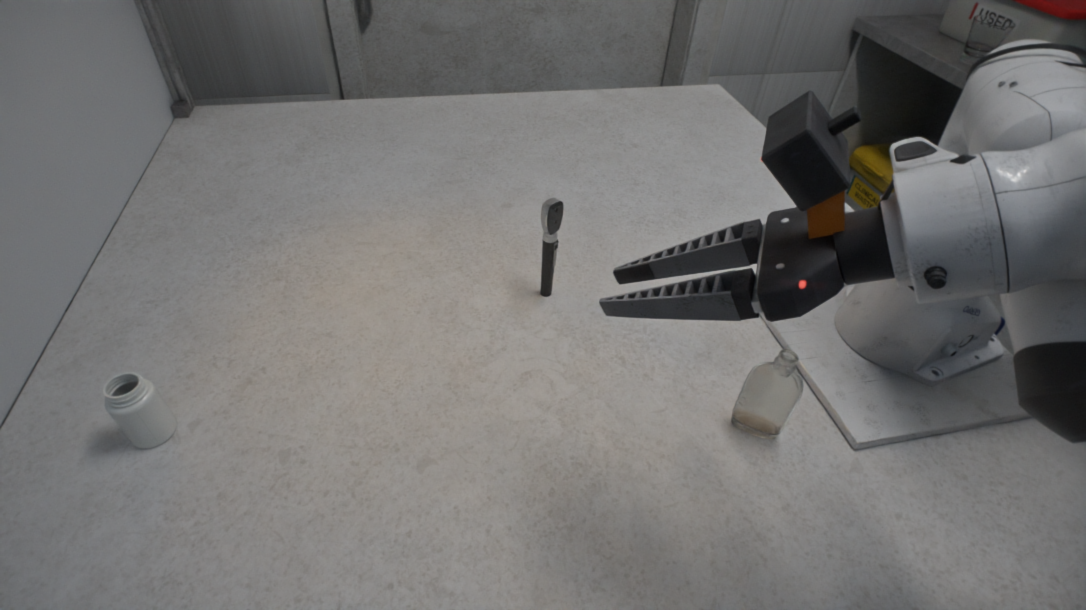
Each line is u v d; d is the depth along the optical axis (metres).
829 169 0.340
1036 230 0.315
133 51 1.080
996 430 0.725
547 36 1.856
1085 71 0.565
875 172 2.080
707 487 0.646
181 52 1.526
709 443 0.690
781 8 1.820
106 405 0.607
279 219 0.982
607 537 0.598
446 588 0.554
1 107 0.717
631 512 0.620
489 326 0.817
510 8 1.774
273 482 0.626
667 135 1.285
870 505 0.640
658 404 0.729
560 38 1.869
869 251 0.372
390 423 0.689
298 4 1.513
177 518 0.591
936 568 0.591
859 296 0.799
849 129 2.155
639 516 0.617
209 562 0.561
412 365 0.757
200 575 0.552
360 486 0.627
